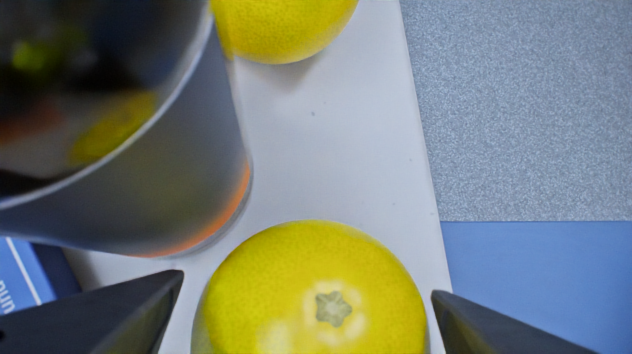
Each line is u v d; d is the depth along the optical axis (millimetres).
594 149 1003
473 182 950
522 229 464
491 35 1048
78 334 65
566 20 1082
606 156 1002
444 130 973
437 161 953
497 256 456
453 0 1060
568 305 448
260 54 139
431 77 1002
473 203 939
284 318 88
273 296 91
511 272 452
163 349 140
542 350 77
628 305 451
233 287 96
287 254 98
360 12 179
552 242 463
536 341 81
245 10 122
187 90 52
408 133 168
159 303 88
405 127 168
